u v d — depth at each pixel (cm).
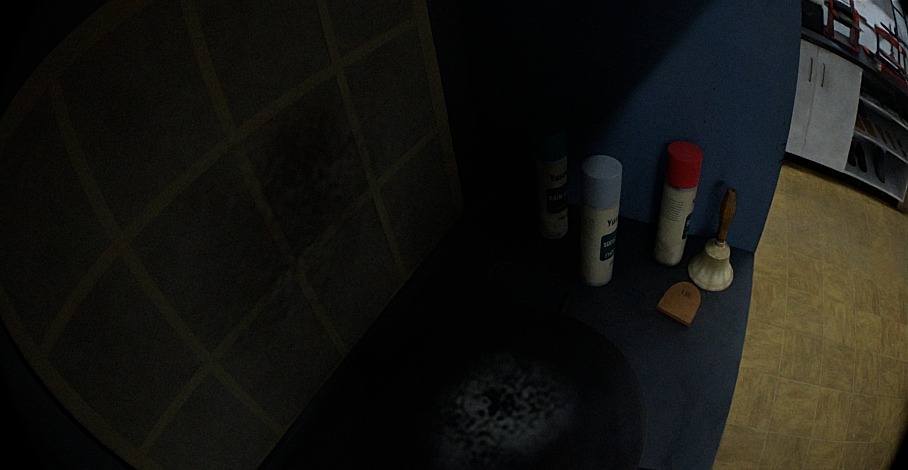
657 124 61.4
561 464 42.2
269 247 44.7
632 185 70.8
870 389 101.2
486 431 46.7
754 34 43.5
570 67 63.1
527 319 57.6
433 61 61.2
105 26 20.9
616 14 53.6
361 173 54.8
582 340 53.8
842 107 165.8
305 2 39.5
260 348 45.9
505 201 83.6
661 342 56.6
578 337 54.2
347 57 47.2
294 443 51.4
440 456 45.0
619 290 64.7
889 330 115.3
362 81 50.6
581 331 54.8
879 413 88.1
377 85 53.0
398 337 64.4
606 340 53.2
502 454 44.3
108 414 26.9
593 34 57.5
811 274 157.5
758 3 40.2
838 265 155.7
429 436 47.1
